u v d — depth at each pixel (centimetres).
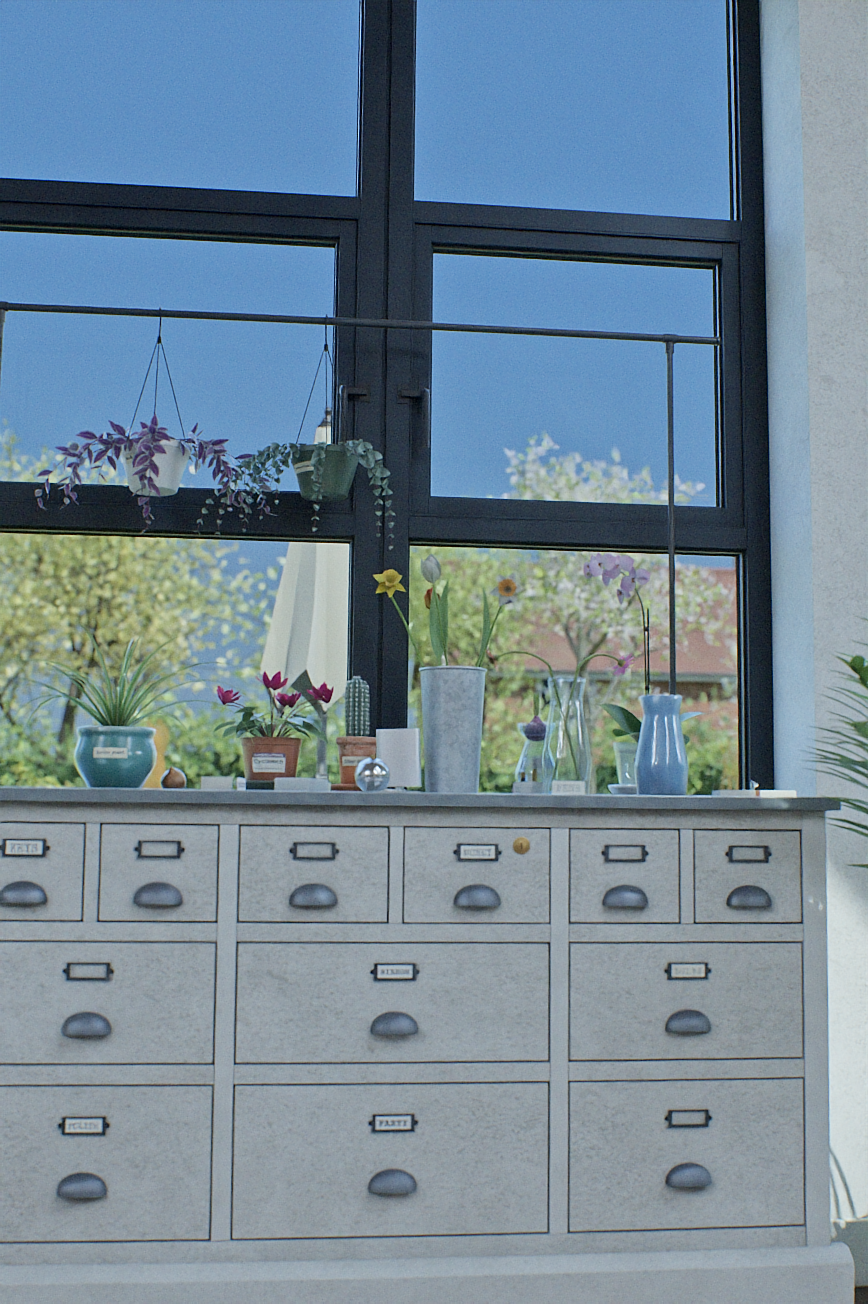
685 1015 249.0
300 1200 239.7
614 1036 248.8
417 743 274.4
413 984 245.7
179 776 269.9
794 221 303.8
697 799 251.9
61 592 2806.2
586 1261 242.7
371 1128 242.3
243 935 243.1
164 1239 236.5
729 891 253.8
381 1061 243.7
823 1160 250.6
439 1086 244.4
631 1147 247.1
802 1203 249.5
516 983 247.7
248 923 243.5
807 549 293.2
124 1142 237.4
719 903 253.4
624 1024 249.2
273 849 245.3
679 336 306.3
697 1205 247.3
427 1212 241.9
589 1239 244.5
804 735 292.4
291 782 251.8
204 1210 237.7
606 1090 247.6
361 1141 241.9
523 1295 239.5
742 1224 247.9
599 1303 240.8
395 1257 240.4
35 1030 237.6
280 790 252.2
